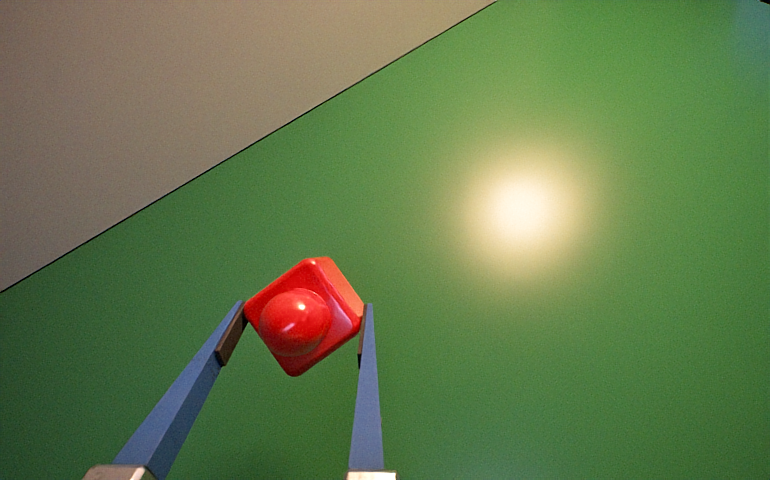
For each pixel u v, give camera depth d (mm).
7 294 357
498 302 306
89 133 314
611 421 255
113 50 286
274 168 408
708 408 253
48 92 278
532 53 467
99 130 318
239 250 357
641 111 399
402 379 282
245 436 272
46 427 289
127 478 101
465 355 286
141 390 297
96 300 344
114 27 277
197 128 374
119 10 272
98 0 261
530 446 252
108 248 373
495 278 317
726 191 338
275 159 415
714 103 394
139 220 388
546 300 302
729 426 247
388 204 368
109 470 103
